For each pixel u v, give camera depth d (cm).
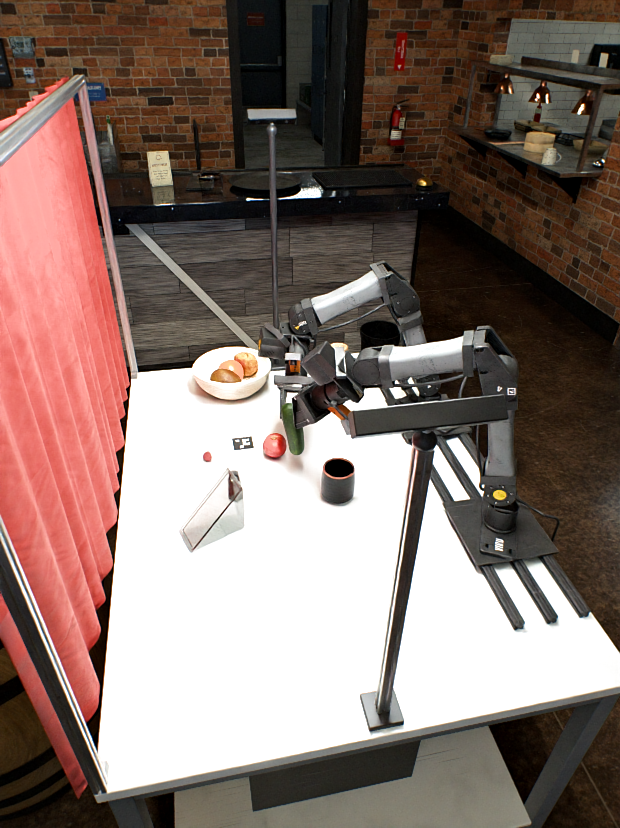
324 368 115.9
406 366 110.2
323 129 866.1
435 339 383.9
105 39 482.7
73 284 117.0
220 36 498.3
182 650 105.3
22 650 67.0
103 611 147.3
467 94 499.0
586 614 111.6
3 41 469.3
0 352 72.3
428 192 278.8
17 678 123.1
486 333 107.7
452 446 155.5
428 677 101.7
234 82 519.0
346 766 133.1
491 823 135.5
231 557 123.2
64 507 96.4
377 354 114.9
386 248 315.3
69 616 85.8
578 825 155.5
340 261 314.0
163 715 95.5
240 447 153.9
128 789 86.6
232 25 494.7
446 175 591.7
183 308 310.4
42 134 102.9
